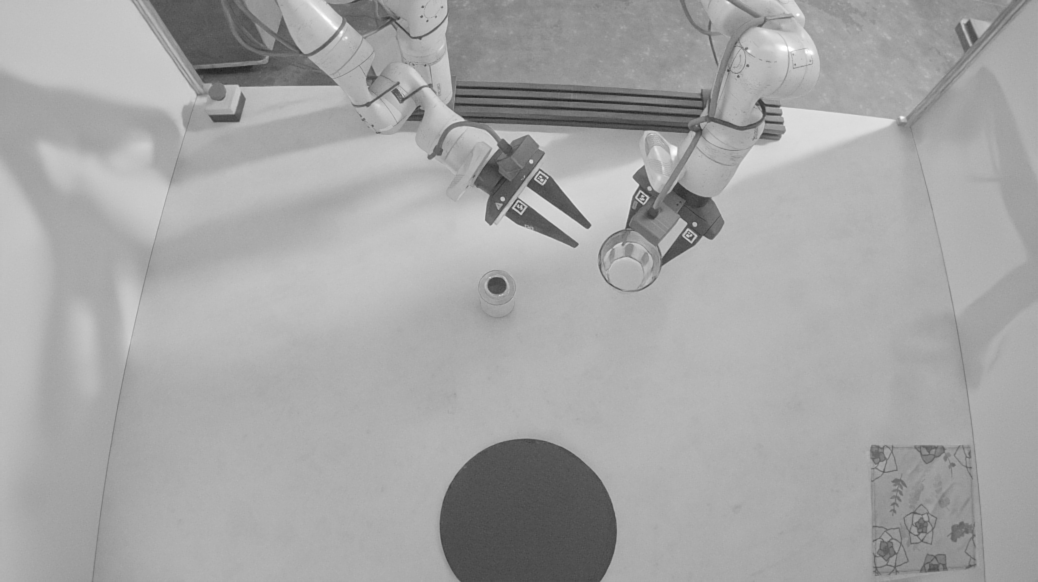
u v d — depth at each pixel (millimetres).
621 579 983
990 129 1040
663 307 1156
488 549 982
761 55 541
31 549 804
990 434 1013
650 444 1065
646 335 1136
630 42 2305
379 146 1276
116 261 1064
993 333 1030
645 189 755
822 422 1078
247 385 1093
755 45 543
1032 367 917
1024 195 950
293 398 1086
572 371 1111
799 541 1002
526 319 1145
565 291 1166
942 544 989
